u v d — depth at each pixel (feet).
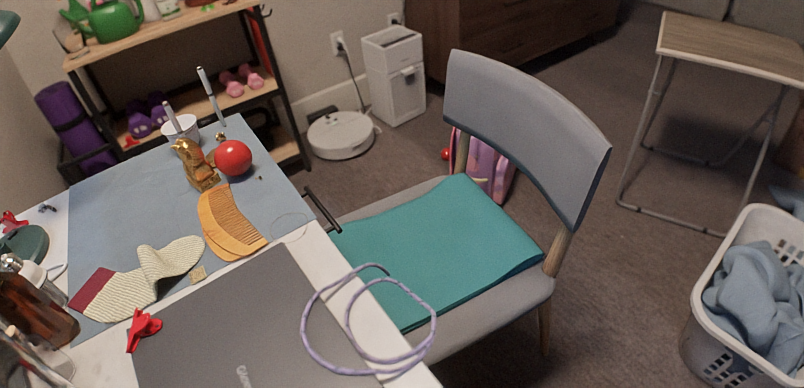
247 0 4.282
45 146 4.040
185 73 5.277
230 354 1.343
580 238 4.647
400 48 5.936
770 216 3.591
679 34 3.894
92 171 4.269
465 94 2.782
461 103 2.848
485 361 3.669
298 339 1.371
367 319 1.477
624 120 6.353
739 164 5.328
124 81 4.847
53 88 3.781
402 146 6.332
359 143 6.017
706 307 3.094
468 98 2.776
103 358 1.411
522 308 2.471
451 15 5.755
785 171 5.123
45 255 1.855
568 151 2.062
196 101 5.084
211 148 2.433
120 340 1.470
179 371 1.302
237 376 1.281
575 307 3.990
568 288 4.165
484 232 2.793
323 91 6.727
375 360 1.339
